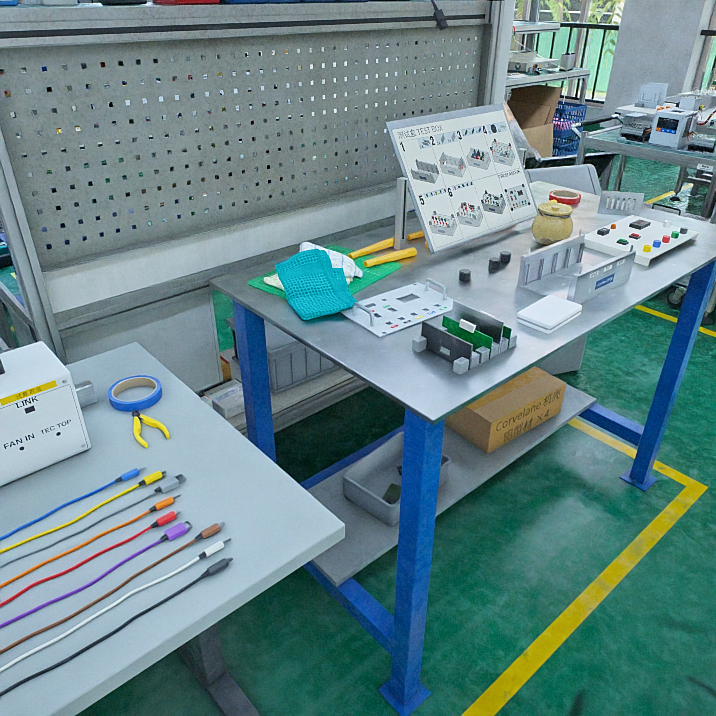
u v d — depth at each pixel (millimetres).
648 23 5906
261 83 1501
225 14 1382
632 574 1771
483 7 1896
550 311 1203
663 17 5793
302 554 845
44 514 898
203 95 1417
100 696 693
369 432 2321
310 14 1520
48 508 908
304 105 1606
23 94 1182
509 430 1922
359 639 1589
